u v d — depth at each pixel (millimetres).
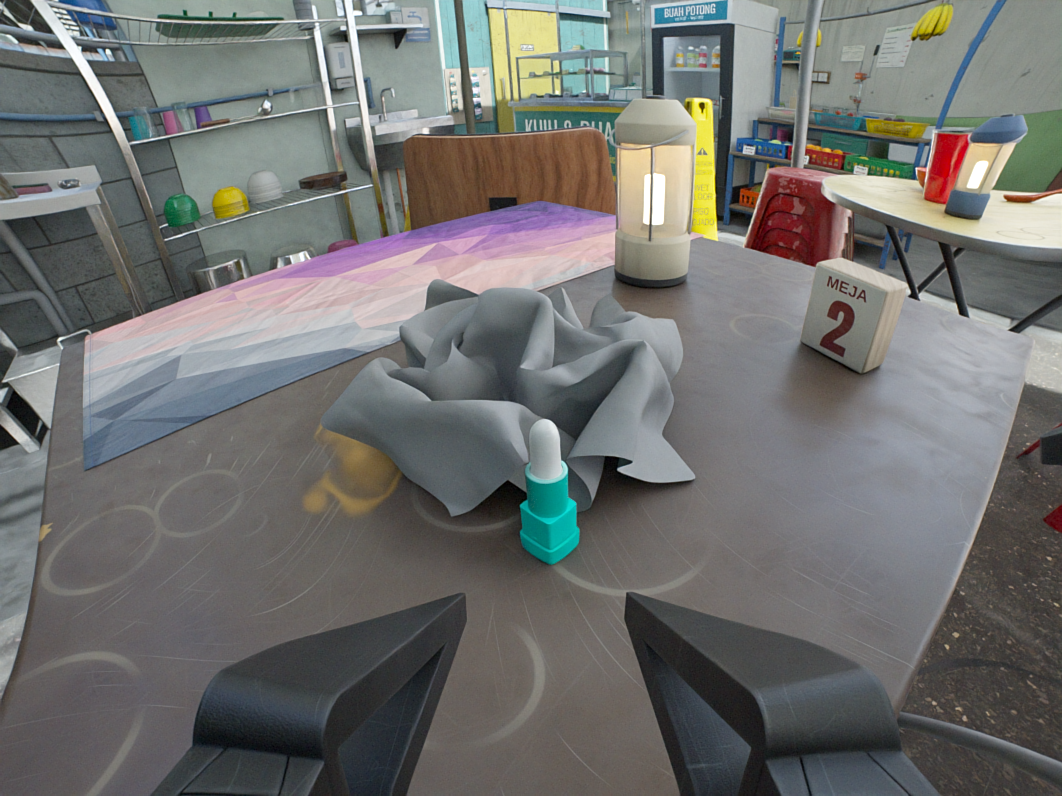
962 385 336
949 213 858
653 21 2860
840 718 54
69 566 228
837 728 54
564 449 268
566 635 201
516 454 211
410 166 1103
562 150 1014
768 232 1537
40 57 1489
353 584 226
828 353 378
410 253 648
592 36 5575
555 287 522
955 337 404
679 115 411
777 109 2855
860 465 274
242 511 268
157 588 218
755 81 2882
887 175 2324
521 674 186
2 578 1012
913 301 476
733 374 367
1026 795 618
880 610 190
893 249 2906
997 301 2179
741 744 82
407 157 1088
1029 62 3149
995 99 3310
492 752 157
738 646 79
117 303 1978
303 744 55
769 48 2818
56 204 1218
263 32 1685
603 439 233
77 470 299
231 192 1802
